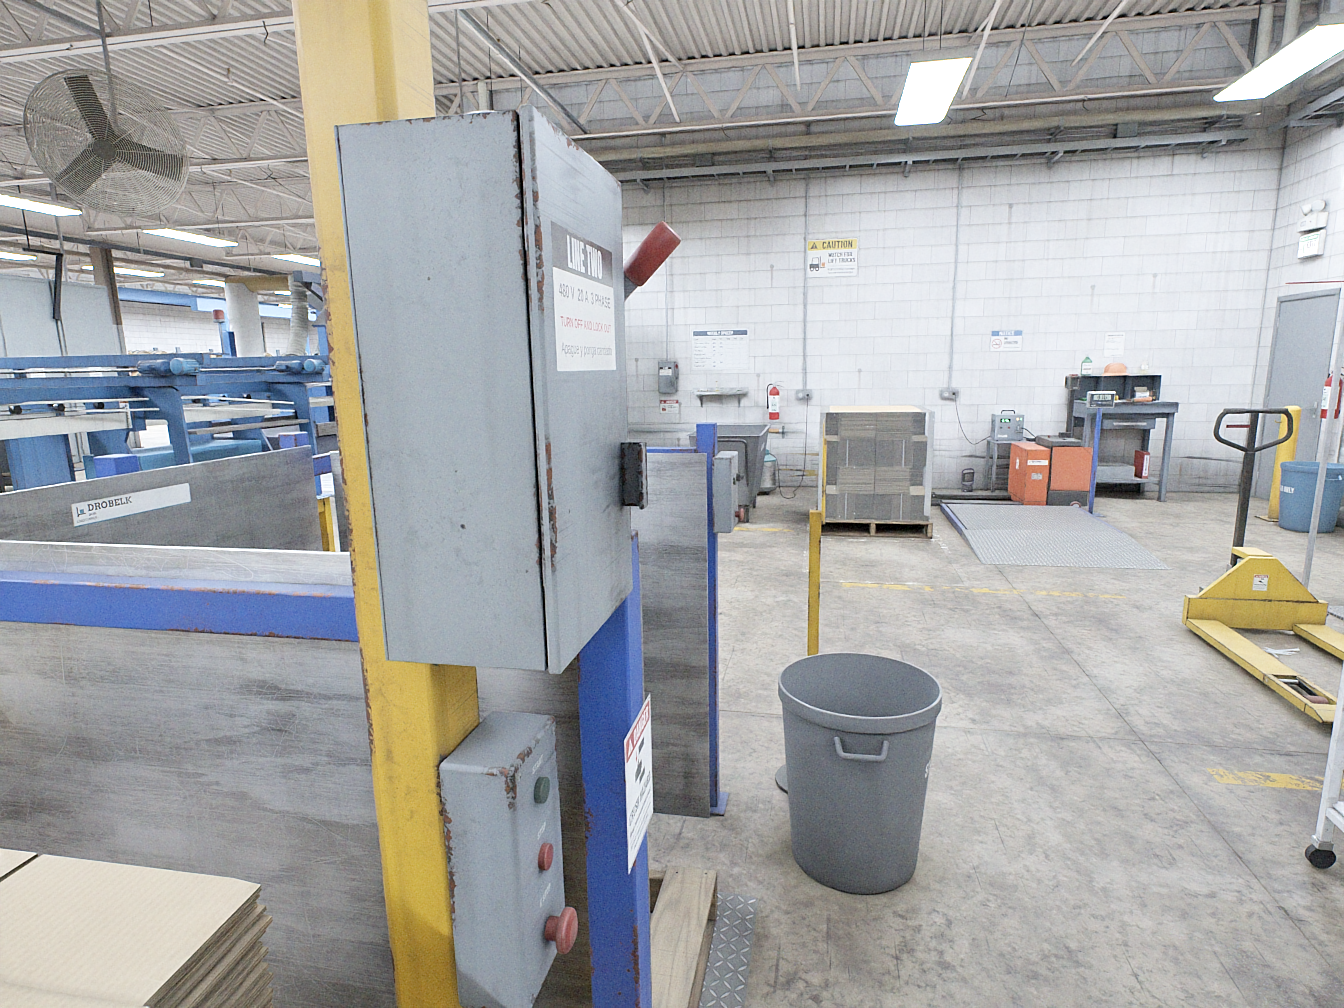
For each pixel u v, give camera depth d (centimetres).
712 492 239.7
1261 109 750.6
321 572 93.0
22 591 97.6
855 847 213.5
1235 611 416.5
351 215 51.0
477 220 49.4
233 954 60.9
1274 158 783.9
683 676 221.4
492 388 51.4
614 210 65.5
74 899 61.9
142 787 105.4
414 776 67.9
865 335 895.7
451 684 67.8
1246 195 794.9
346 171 50.4
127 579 96.6
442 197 49.5
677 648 220.0
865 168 853.4
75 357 827.3
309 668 96.1
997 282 857.1
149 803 105.8
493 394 51.5
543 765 71.4
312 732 97.9
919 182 852.8
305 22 56.6
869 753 205.1
